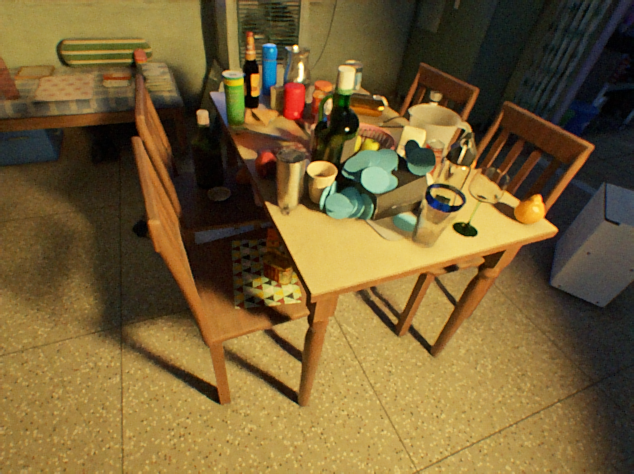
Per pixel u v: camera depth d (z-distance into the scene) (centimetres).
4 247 175.0
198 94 302.0
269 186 100.8
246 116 131.4
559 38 246.7
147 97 129.9
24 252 173.5
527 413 131.6
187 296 81.2
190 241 135.0
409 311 139.9
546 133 119.4
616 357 153.1
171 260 73.0
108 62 247.6
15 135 219.5
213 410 124.0
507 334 158.1
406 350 148.1
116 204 207.5
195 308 84.5
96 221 194.8
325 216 92.1
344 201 88.5
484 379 140.7
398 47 342.3
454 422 127.1
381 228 89.3
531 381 141.6
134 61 253.2
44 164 233.7
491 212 99.2
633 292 184.2
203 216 136.6
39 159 233.5
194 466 110.8
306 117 140.0
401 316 146.4
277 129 129.6
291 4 233.5
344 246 83.8
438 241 87.8
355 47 326.3
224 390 118.6
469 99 145.0
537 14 266.7
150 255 178.4
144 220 196.6
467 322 161.5
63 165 234.5
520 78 290.8
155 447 114.0
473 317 163.9
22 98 204.8
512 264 193.7
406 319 143.1
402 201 89.8
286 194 88.7
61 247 177.9
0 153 222.9
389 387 135.3
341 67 82.7
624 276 160.2
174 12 258.1
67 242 180.9
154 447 114.0
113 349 138.5
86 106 212.9
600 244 159.0
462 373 142.0
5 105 199.1
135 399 124.8
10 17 227.8
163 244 69.9
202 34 273.8
